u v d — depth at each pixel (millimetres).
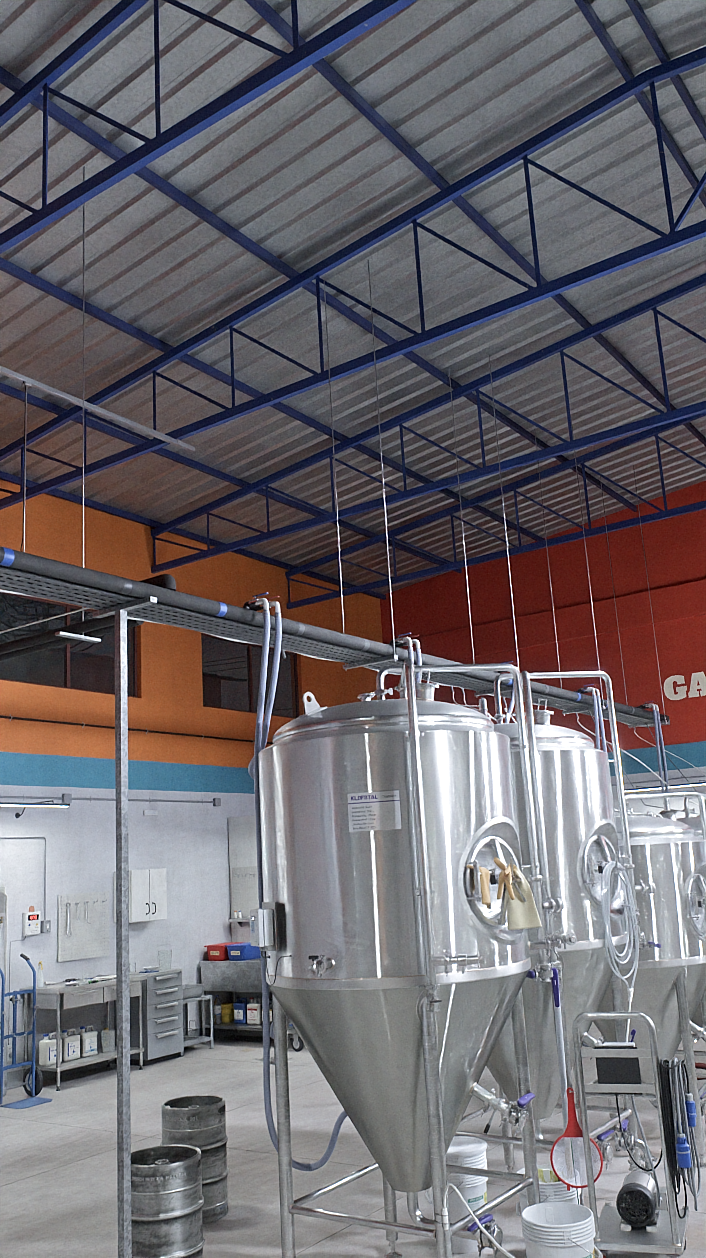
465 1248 4977
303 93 6515
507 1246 5035
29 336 8588
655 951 6322
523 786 5473
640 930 6356
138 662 12092
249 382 9776
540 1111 5572
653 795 7097
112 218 7366
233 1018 11885
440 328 7263
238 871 12507
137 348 8956
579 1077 4755
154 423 8921
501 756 4675
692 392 11237
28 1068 9392
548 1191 4752
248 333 8969
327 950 4280
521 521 14276
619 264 6523
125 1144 4229
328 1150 4784
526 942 4609
